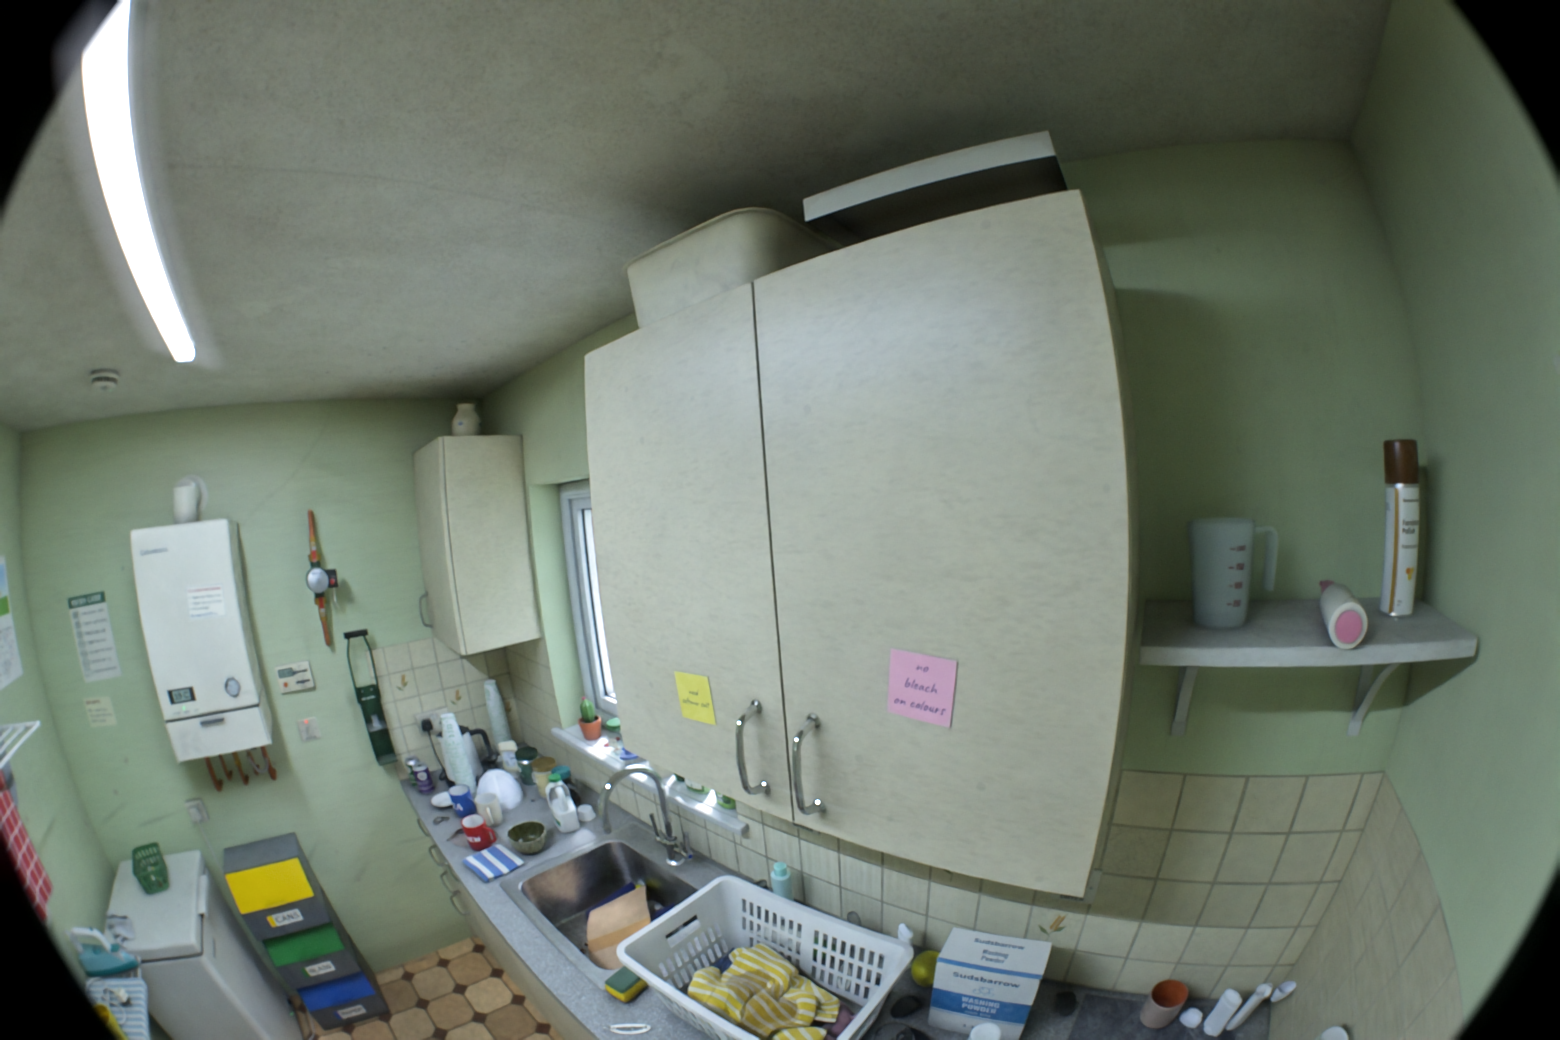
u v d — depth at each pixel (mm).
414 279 826
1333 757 443
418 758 1630
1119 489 404
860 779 599
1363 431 415
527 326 1258
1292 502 502
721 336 669
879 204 649
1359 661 312
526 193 652
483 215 680
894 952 745
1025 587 465
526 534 1756
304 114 298
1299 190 406
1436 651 239
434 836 1294
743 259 689
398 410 1702
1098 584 422
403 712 1668
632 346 788
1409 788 284
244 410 1184
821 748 632
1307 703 484
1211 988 506
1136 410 639
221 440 1114
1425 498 348
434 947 1522
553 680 1785
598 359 850
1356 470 429
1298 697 495
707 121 560
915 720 548
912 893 930
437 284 880
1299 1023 260
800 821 667
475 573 1598
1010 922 792
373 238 629
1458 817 151
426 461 1610
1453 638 224
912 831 559
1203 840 576
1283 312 473
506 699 2043
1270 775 514
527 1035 1186
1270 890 478
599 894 1336
